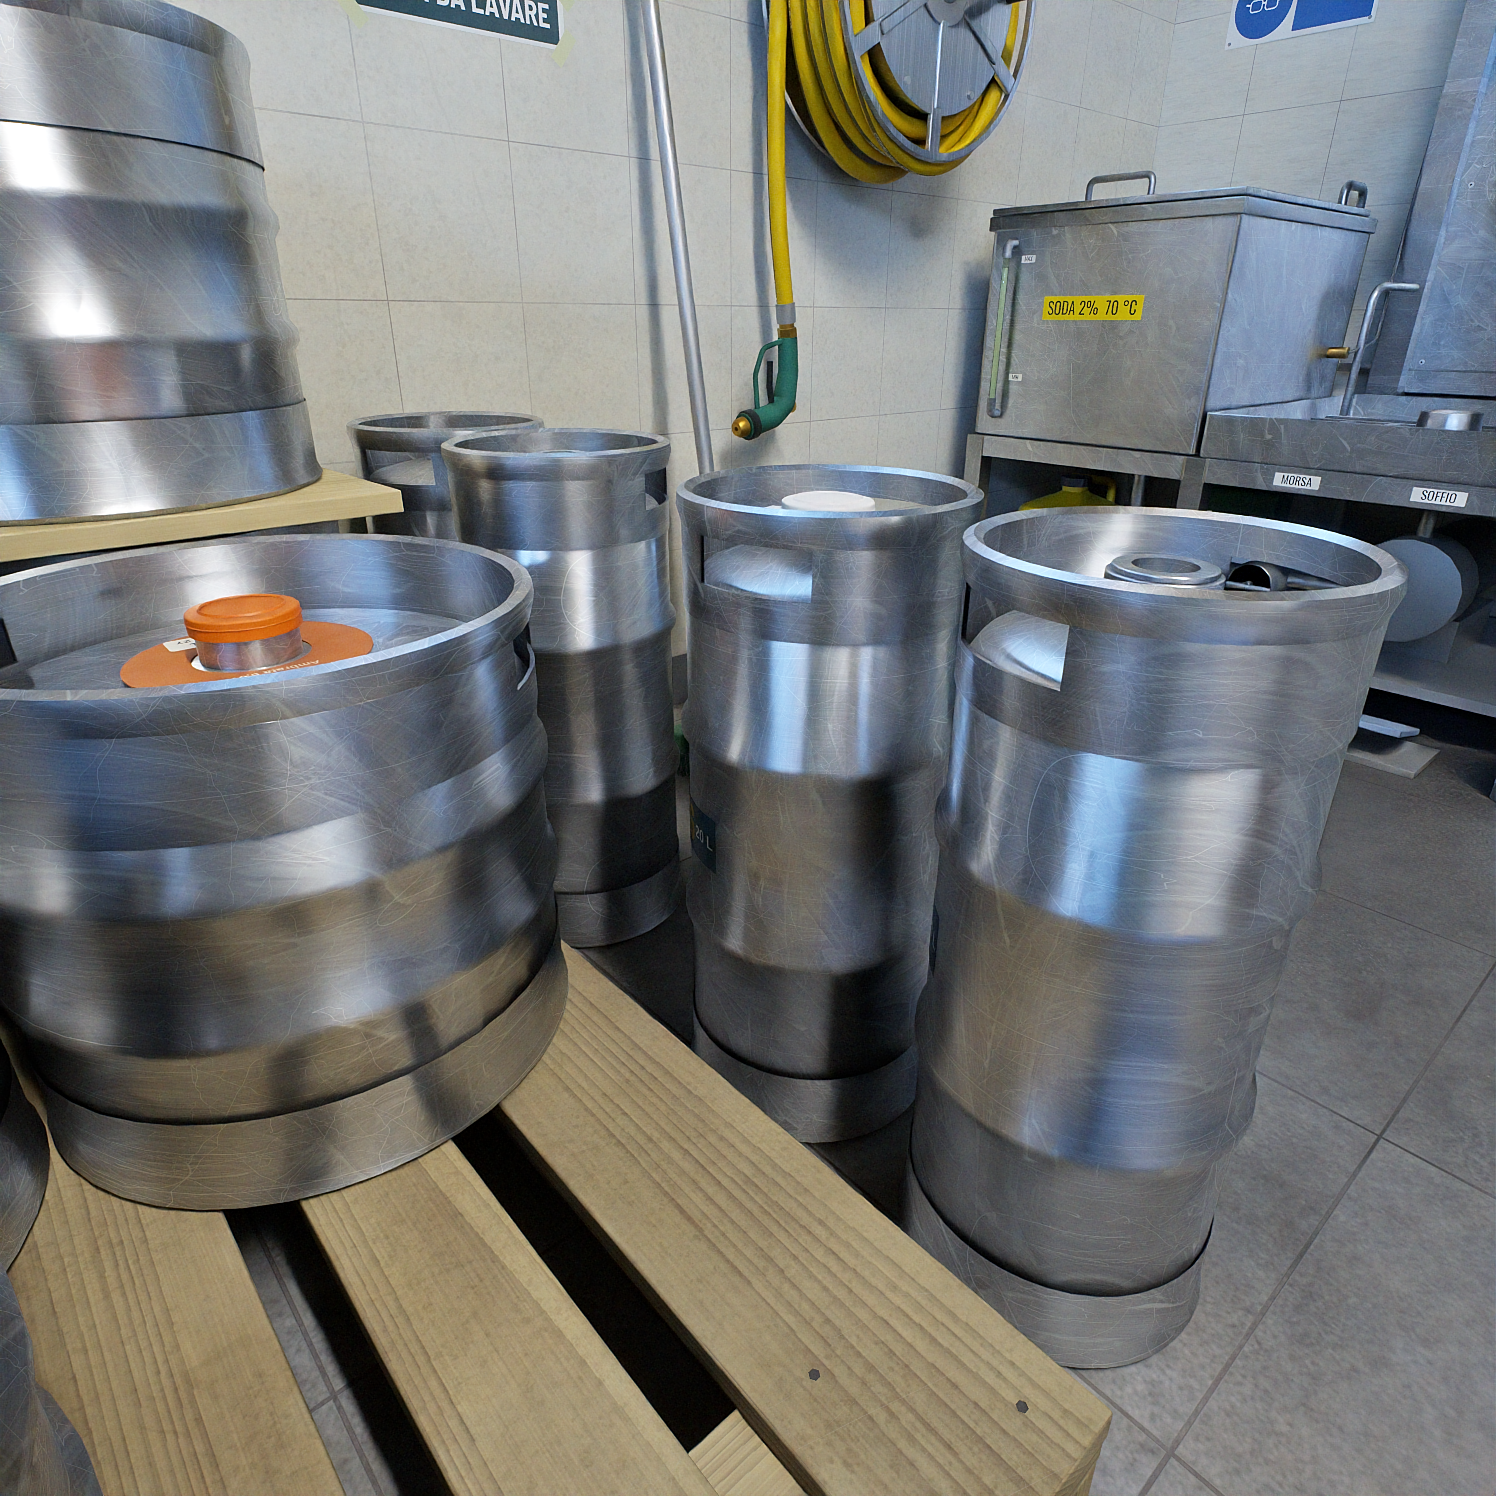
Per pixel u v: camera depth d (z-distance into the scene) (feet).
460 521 3.154
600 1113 2.302
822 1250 1.968
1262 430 5.170
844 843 2.405
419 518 3.678
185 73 2.406
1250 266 5.251
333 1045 1.966
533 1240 2.518
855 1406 1.688
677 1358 2.235
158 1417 1.669
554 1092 2.364
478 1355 1.767
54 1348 1.779
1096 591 1.535
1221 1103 1.954
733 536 2.156
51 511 2.438
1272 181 7.006
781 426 5.851
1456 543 5.401
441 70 4.001
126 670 2.095
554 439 3.586
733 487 2.642
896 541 2.098
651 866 3.691
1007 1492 1.566
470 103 4.115
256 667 2.115
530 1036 2.404
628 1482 1.577
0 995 1.989
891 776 2.337
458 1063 2.179
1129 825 1.664
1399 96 6.344
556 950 2.568
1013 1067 1.978
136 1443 1.631
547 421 4.809
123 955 1.784
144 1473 1.589
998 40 5.107
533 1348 1.780
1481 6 5.751
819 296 5.733
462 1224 2.021
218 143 2.527
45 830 1.674
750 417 5.293
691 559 2.321
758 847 2.457
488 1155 2.771
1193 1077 1.879
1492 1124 2.899
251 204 2.662
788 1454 1.636
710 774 2.495
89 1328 1.814
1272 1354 2.252
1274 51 6.789
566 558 3.066
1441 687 5.405
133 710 1.575
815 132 5.116
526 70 4.225
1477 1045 3.213
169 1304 1.858
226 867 1.742
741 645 2.262
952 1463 1.605
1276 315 5.647
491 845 2.123
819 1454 1.617
